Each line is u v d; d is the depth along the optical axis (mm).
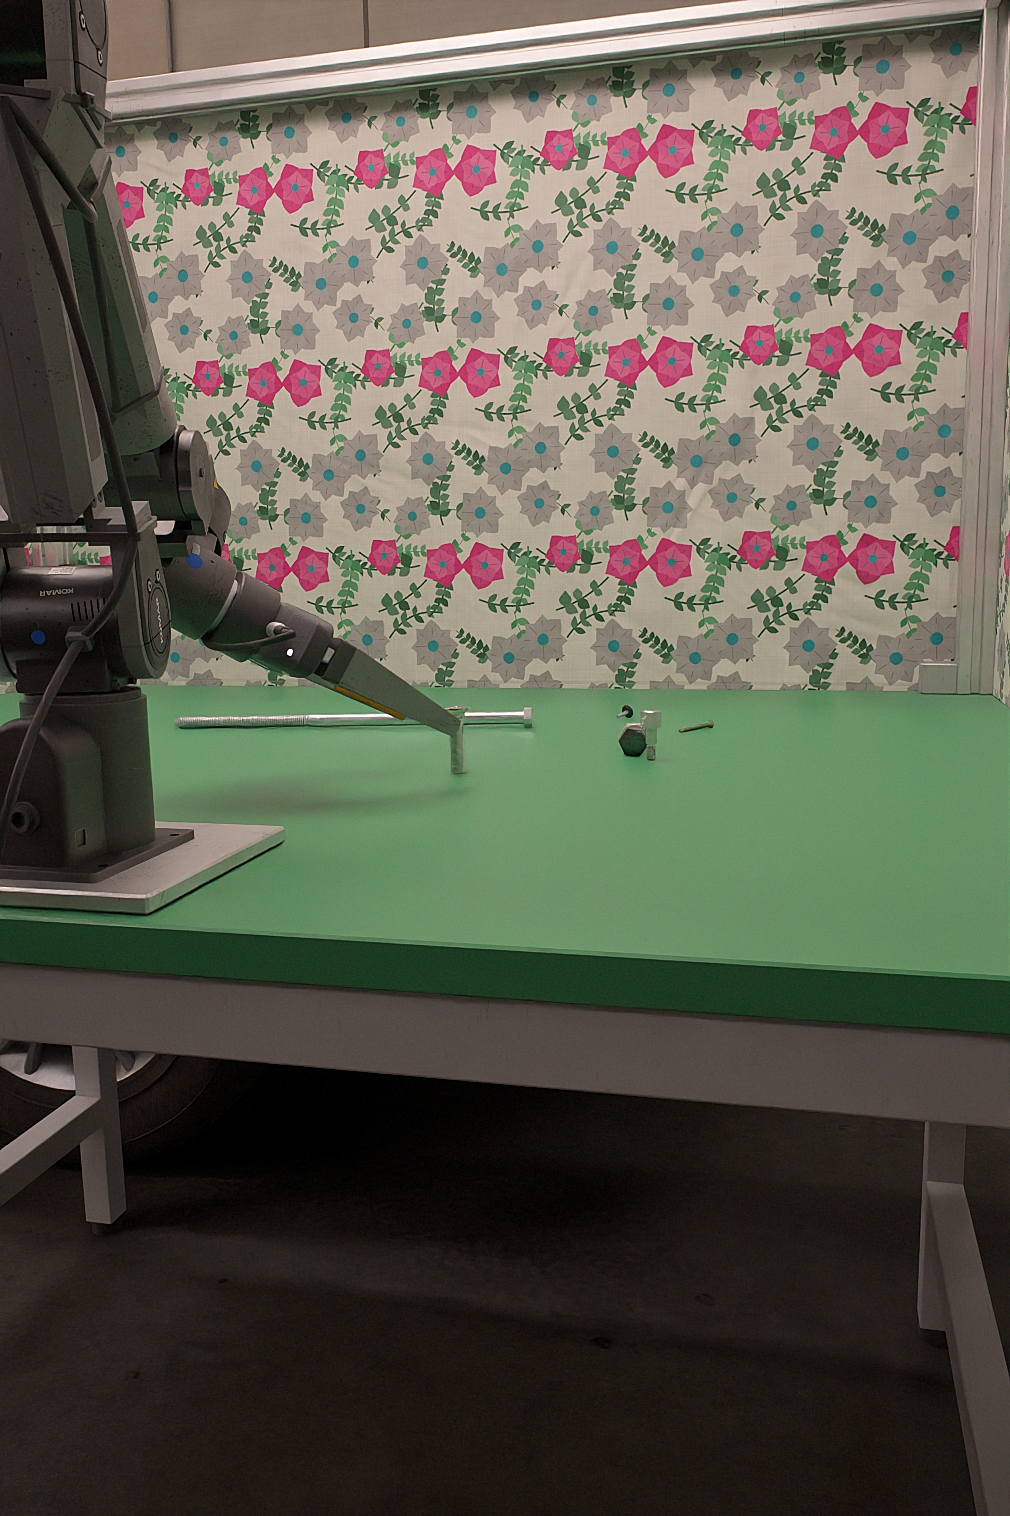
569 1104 2208
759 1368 1476
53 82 516
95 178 599
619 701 1390
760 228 1404
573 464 1500
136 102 1520
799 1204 1850
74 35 519
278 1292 1649
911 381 1391
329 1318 1590
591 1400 1425
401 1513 1259
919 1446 1341
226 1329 1571
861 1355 1496
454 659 1577
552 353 1484
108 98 1537
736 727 1157
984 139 1299
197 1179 1959
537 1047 521
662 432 1467
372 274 1522
